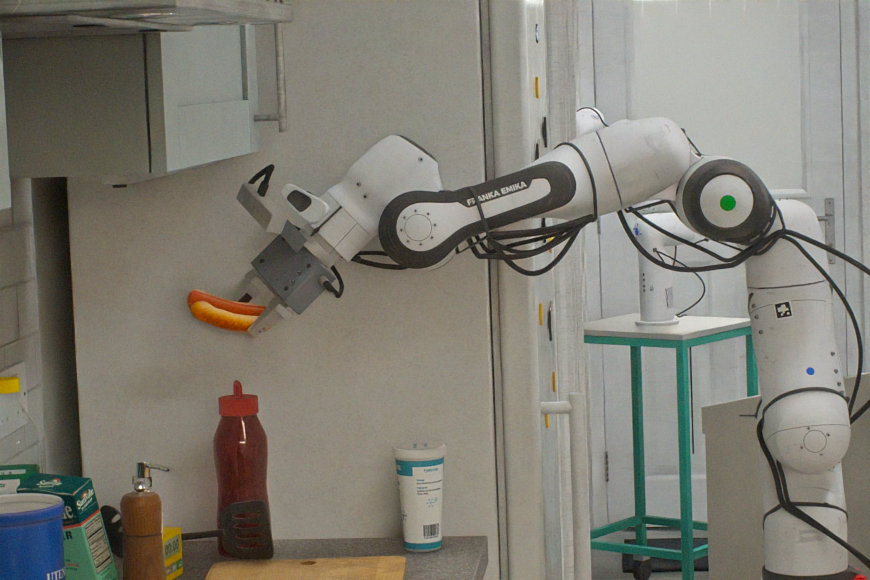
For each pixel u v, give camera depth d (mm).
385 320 3063
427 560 2907
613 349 7349
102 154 2395
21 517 2495
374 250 3055
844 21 7176
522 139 3022
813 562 2927
